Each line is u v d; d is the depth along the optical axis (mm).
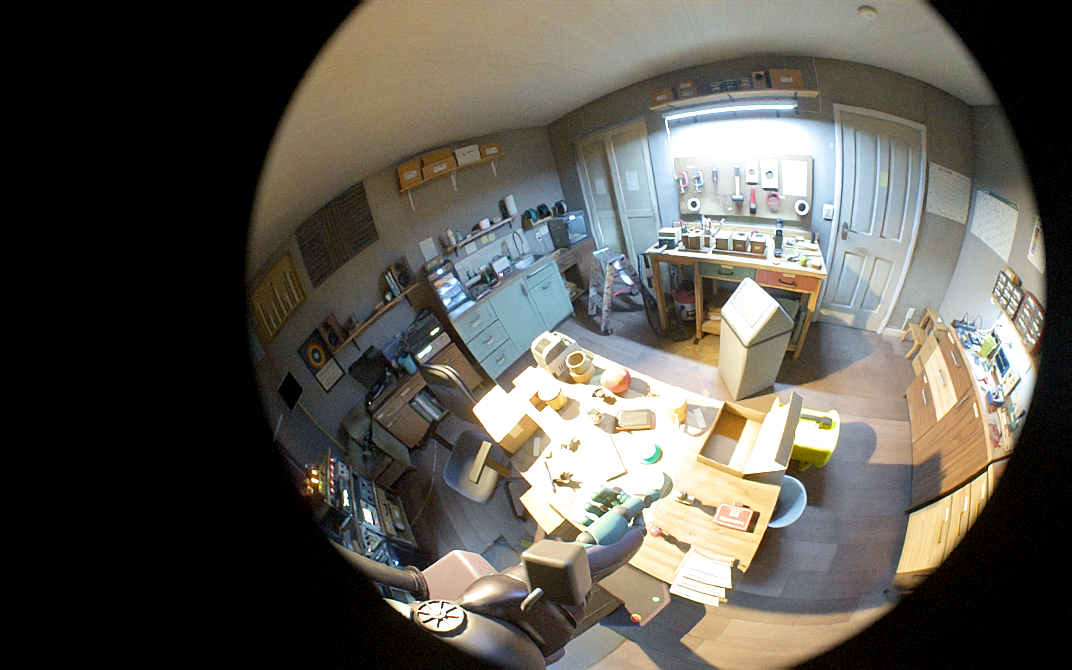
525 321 2203
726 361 1545
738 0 418
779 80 973
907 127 616
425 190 1422
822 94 951
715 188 1845
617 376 791
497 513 863
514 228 2437
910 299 1188
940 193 632
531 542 724
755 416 597
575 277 3102
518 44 593
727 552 291
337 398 578
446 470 751
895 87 494
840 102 900
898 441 686
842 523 490
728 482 469
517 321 2118
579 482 527
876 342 1470
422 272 1564
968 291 520
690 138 1750
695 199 2008
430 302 1671
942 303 907
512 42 555
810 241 1604
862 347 1500
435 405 1443
